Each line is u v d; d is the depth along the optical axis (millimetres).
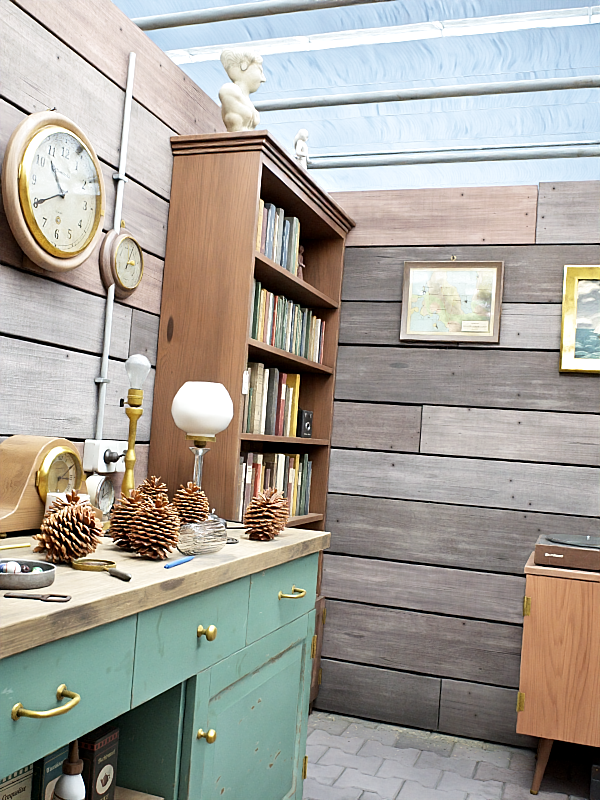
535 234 2962
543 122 4385
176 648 1362
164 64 2337
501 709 2872
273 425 2626
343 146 4987
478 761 2720
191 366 2340
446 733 2959
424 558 3002
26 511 1619
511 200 2989
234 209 2330
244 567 1575
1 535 1564
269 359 2728
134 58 2143
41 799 1250
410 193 3123
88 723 1120
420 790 2442
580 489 2836
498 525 2921
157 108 2314
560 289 2906
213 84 4214
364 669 3050
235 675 1611
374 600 3055
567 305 2866
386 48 3701
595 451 2828
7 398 1776
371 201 3174
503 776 2591
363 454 3112
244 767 1685
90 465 2049
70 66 1919
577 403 2861
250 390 2520
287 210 2808
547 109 4224
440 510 2995
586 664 2380
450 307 3029
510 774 2611
